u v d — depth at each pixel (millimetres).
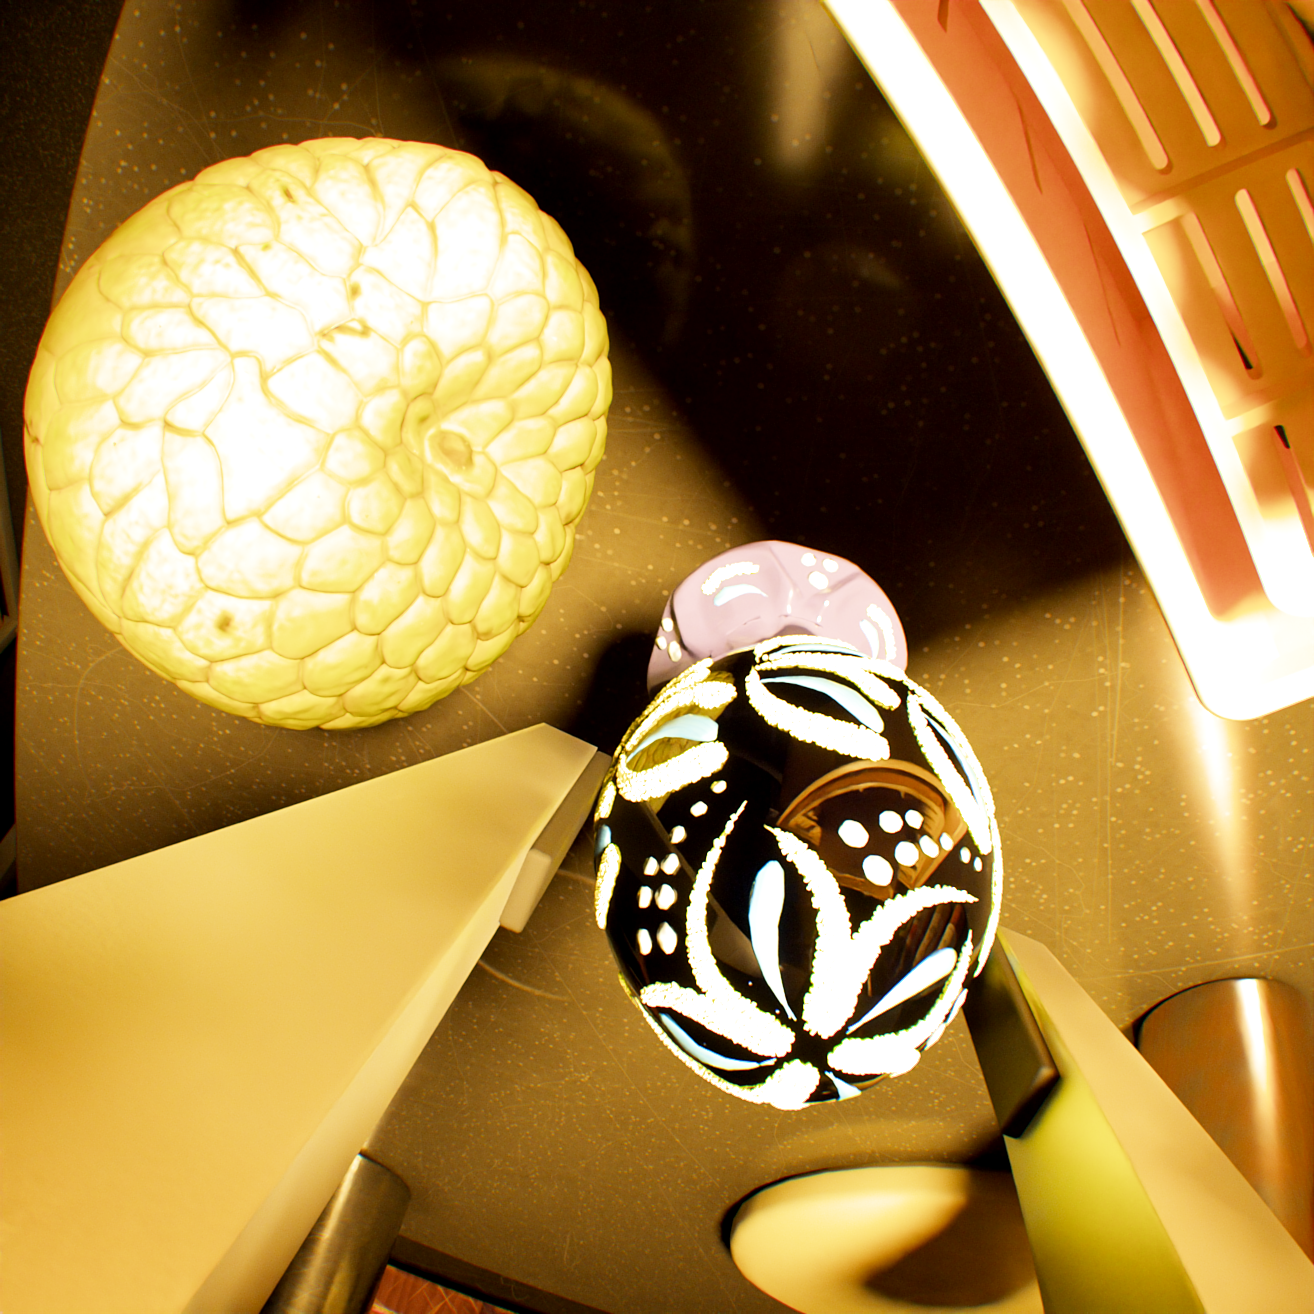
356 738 304
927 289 191
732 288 199
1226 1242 55
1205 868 270
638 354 212
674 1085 396
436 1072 431
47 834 384
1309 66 70
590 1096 416
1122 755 251
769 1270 450
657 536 240
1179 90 79
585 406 170
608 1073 400
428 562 153
